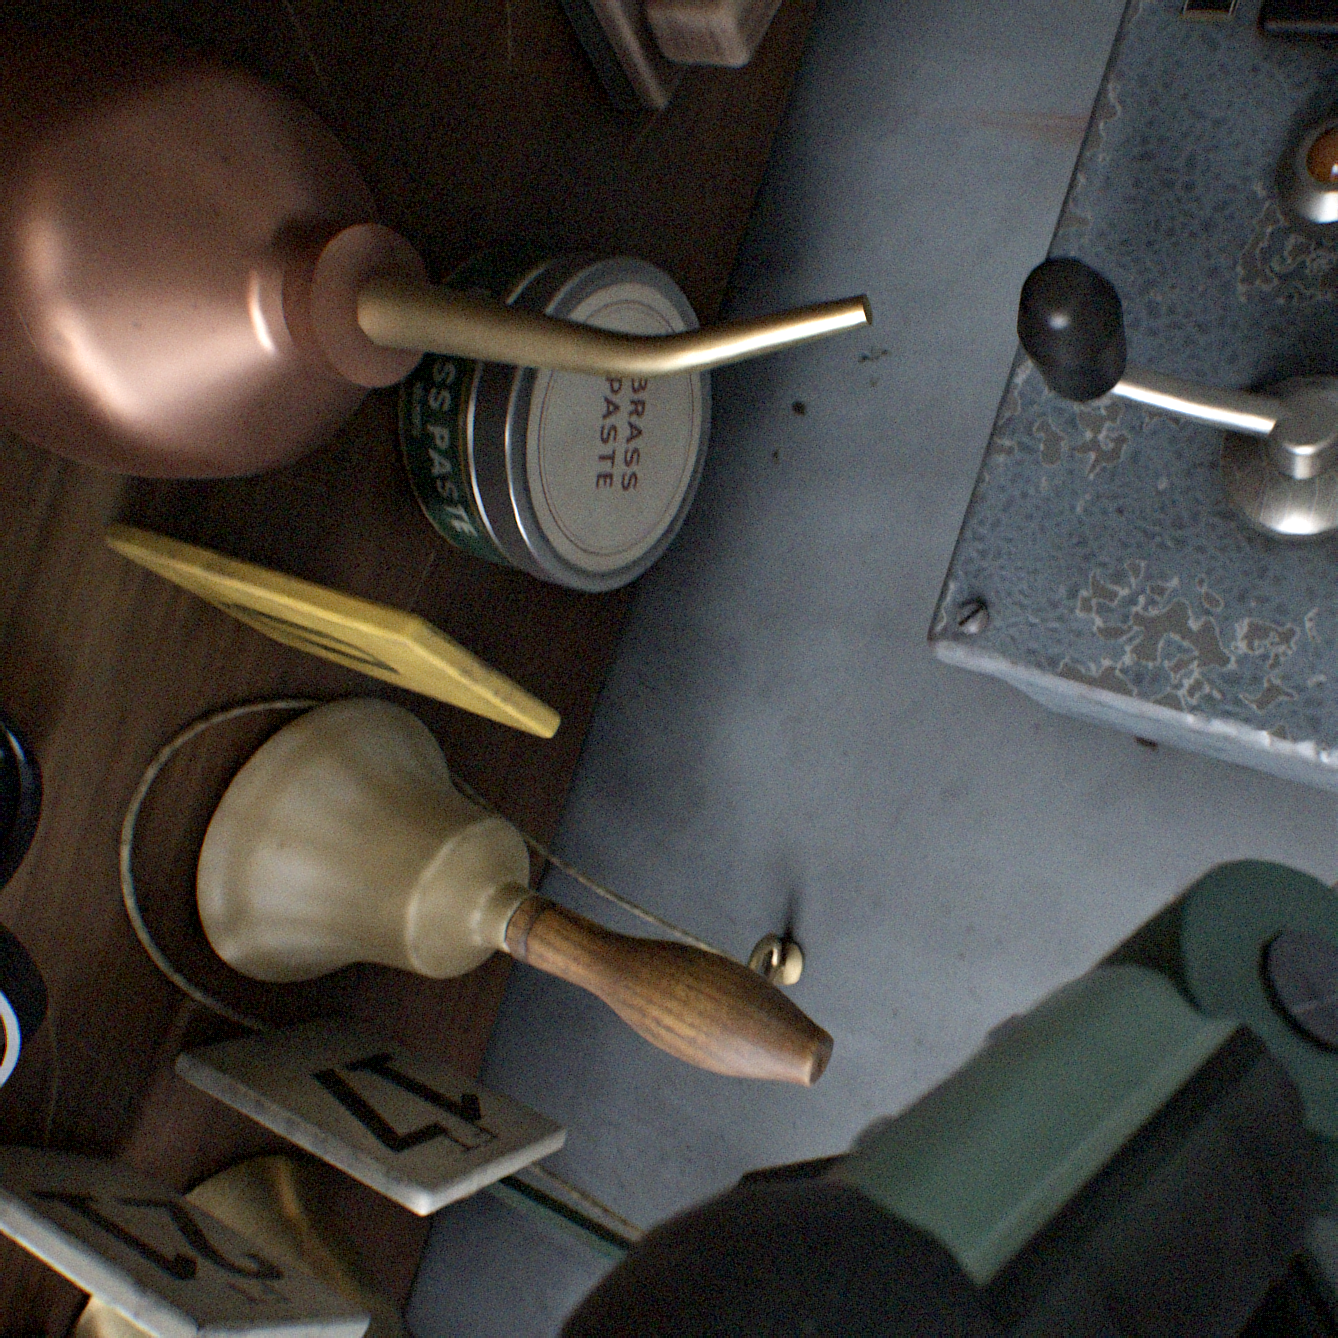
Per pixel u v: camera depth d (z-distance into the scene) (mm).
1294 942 53
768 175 433
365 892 287
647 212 372
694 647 421
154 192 189
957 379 397
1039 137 397
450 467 301
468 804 307
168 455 214
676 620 424
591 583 334
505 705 241
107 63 190
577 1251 409
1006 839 373
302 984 331
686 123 377
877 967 383
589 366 185
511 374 285
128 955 277
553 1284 411
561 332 185
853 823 392
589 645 410
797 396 418
